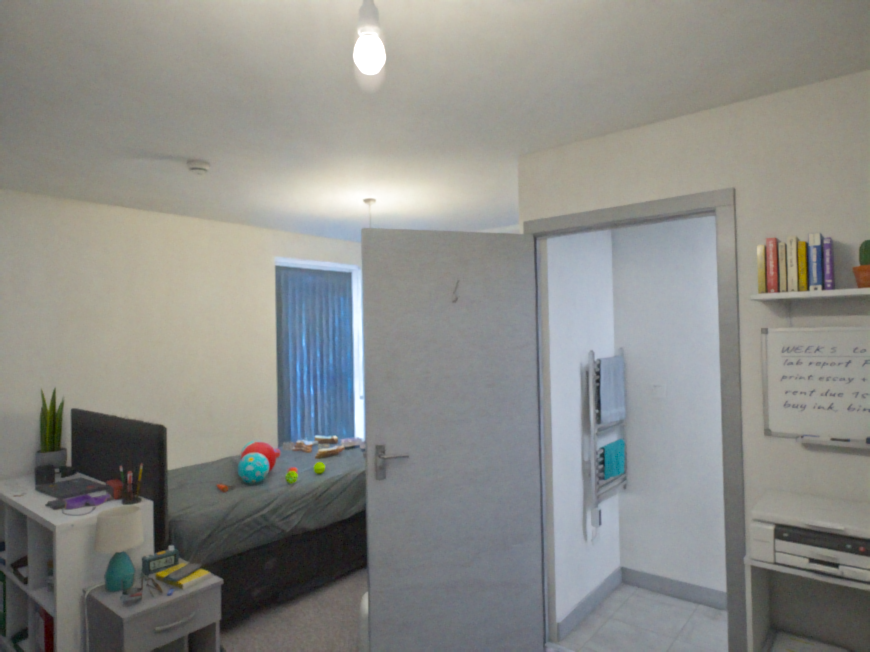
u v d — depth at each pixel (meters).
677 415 3.170
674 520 3.181
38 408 3.247
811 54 1.779
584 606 2.954
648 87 1.998
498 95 2.039
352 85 1.932
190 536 2.696
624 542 3.363
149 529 2.580
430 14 1.510
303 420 4.768
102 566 2.424
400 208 3.853
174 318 3.876
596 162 2.506
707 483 3.071
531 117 2.256
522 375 2.633
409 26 1.567
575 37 1.645
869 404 1.887
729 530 2.152
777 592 2.036
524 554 2.616
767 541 1.749
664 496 3.215
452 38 1.636
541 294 2.793
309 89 1.956
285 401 4.643
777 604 2.036
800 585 1.991
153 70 1.793
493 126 2.346
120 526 2.260
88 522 2.387
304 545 3.238
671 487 3.191
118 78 1.843
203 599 2.309
